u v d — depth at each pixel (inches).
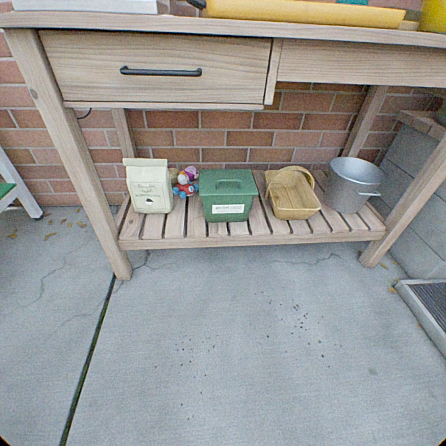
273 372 26.99
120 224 33.21
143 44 16.91
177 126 39.70
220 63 18.16
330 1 30.36
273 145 43.68
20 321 30.11
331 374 27.06
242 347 28.96
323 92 38.02
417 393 25.88
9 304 31.79
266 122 40.60
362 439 22.77
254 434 22.79
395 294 35.67
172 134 40.56
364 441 22.65
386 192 42.52
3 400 23.70
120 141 37.38
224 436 22.59
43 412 23.26
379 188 44.19
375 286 36.64
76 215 46.51
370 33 16.45
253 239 32.66
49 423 22.63
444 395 25.72
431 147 33.93
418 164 36.07
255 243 33.28
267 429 23.12
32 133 38.22
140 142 40.99
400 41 16.93
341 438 22.79
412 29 23.04
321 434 22.98
